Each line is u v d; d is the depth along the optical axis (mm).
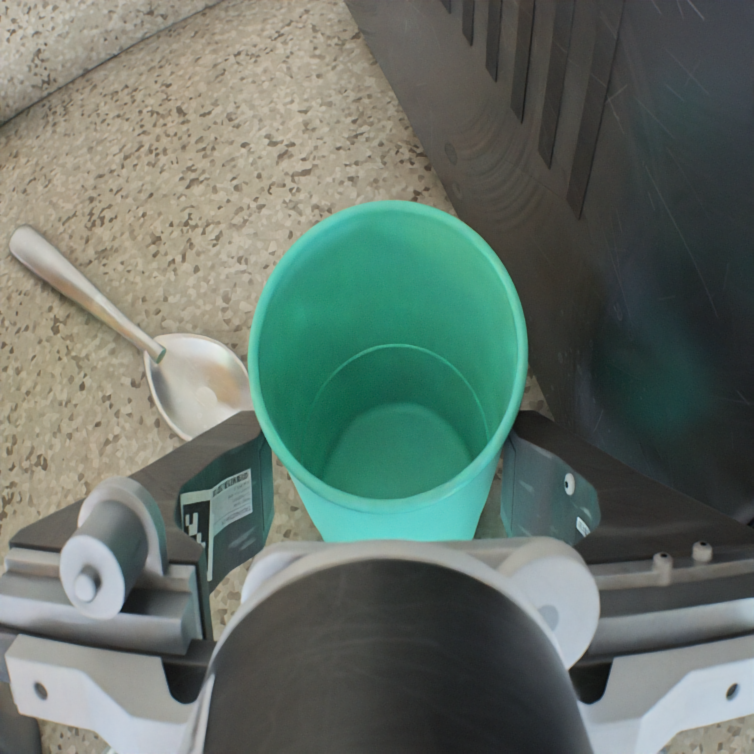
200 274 308
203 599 114
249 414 184
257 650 70
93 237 323
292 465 163
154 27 378
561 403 240
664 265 148
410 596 72
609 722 85
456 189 281
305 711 56
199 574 112
